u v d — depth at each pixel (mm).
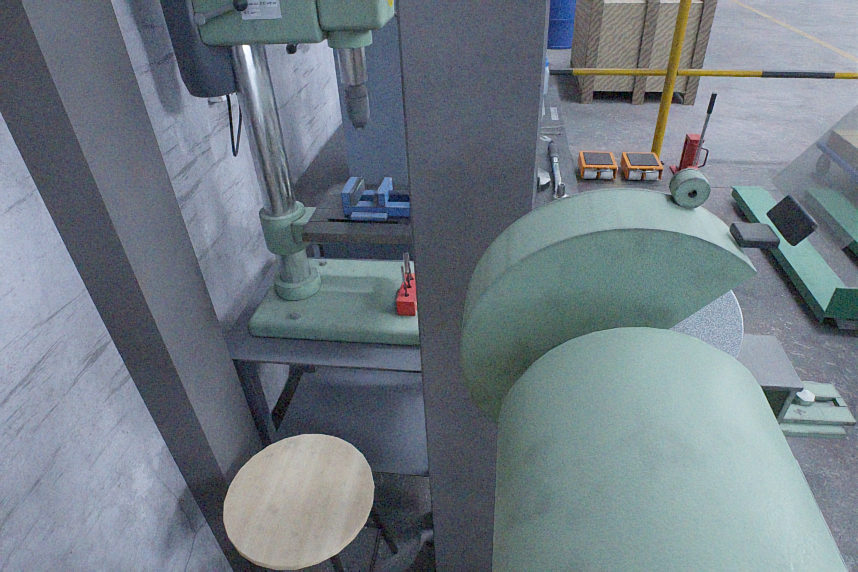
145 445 1025
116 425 942
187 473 1144
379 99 1366
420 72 599
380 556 1423
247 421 1234
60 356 812
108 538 928
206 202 1205
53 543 807
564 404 292
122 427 958
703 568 201
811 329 2080
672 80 3105
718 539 209
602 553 218
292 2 879
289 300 1276
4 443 718
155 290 881
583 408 282
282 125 1596
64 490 827
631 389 278
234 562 1367
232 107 1299
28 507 760
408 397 1605
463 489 1051
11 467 730
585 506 238
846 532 1414
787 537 215
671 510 222
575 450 264
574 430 274
